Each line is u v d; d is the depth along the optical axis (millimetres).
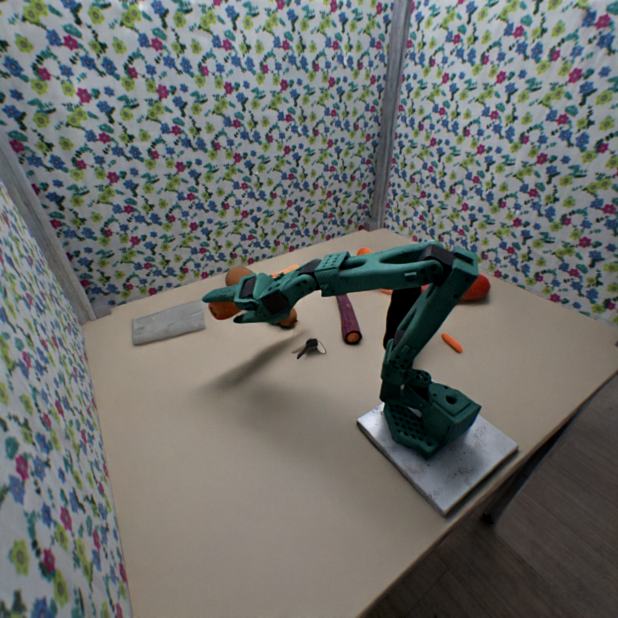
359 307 699
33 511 214
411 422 436
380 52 774
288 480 408
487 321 649
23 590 176
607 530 1009
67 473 293
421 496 388
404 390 442
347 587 322
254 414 489
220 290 448
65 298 622
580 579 917
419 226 918
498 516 982
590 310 646
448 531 364
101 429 474
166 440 457
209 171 695
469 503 381
